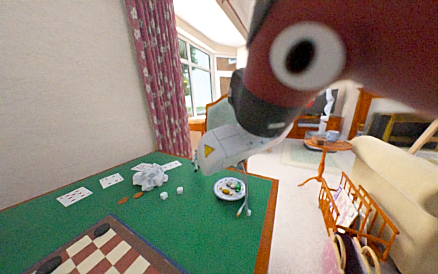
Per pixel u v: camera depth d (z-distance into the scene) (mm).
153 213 327
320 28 61
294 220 997
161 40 822
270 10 79
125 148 801
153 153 750
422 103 53
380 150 815
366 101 2310
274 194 370
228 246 242
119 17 715
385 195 764
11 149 467
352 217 737
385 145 848
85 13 599
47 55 517
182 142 1136
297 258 759
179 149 1086
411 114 1910
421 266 569
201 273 206
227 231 270
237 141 180
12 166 471
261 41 92
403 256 623
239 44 2690
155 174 447
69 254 241
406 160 659
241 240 251
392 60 51
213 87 2892
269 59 93
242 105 146
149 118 923
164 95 901
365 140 995
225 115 917
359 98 2353
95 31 634
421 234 558
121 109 763
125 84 770
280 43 80
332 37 58
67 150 588
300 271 701
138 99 844
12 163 471
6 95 450
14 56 456
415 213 587
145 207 348
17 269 225
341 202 874
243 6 1954
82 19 592
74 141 605
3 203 462
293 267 719
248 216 303
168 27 888
